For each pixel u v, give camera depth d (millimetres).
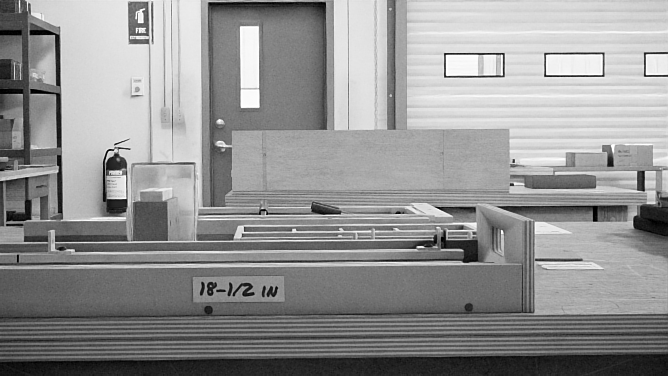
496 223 1328
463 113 8780
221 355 1162
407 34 8758
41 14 8399
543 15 8788
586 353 1173
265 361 1213
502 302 1180
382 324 1165
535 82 8796
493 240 1372
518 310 1181
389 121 8817
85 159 8764
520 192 3688
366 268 1175
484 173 3644
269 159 3622
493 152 3642
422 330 1167
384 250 1428
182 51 8756
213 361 1212
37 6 8710
